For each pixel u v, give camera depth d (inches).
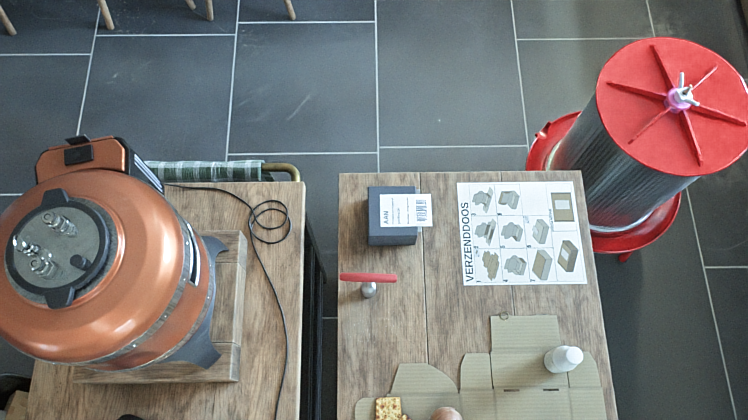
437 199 54.30
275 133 91.56
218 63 95.85
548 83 95.13
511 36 98.20
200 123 92.04
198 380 43.70
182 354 41.48
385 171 89.51
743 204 88.19
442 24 98.91
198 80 94.71
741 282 84.06
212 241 45.38
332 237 85.80
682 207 87.93
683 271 84.54
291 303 48.48
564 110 93.44
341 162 89.96
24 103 92.96
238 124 92.04
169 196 51.63
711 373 79.67
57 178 33.55
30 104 92.91
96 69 95.23
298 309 48.31
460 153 90.67
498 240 52.96
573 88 94.85
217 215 51.06
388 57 96.56
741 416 77.81
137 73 95.05
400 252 52.51
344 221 53.47
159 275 31.87
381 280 46.07
